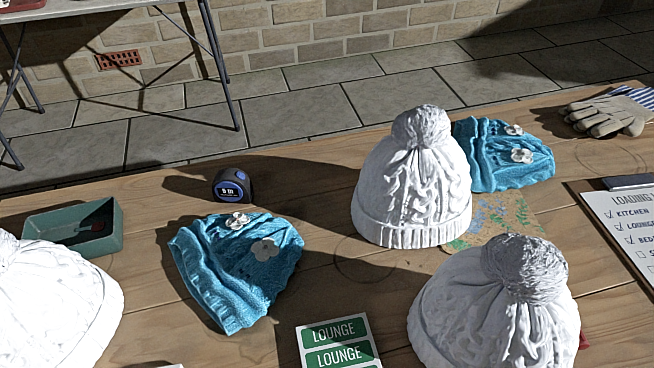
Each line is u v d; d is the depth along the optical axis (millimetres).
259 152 908
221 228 711
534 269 426
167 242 739
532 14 2919
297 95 2450
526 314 452
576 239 720
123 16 2241
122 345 607
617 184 789
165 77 2531
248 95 2464
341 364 563
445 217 691
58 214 748
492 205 777
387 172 647
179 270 694
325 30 2598
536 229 734
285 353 592
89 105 2435
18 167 2021
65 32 2220
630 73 2526
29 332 499
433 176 634
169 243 720
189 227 736
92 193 832
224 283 649
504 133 863
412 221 675
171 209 795
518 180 784
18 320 490
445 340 520
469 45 2832
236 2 2346
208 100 2439
